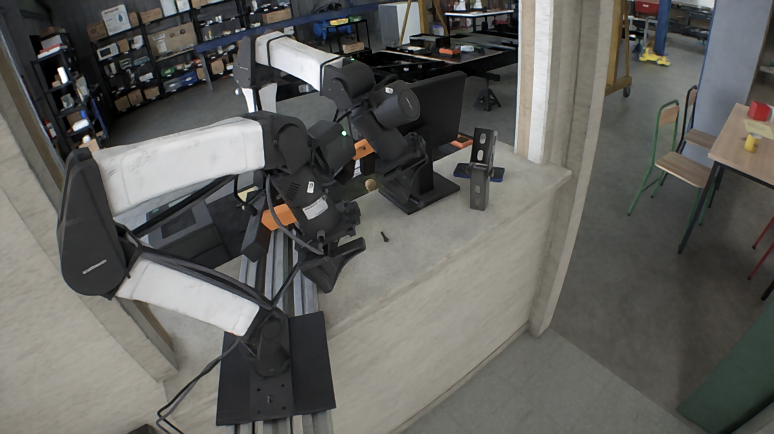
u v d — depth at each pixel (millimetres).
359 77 586
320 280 540
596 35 851
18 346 385
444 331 1162
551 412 1332
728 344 1357
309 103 5057
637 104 4052
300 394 507
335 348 857
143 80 6844
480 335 1373
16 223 342
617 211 2365
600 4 800
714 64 2227
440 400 1440
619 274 1895
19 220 343
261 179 865
